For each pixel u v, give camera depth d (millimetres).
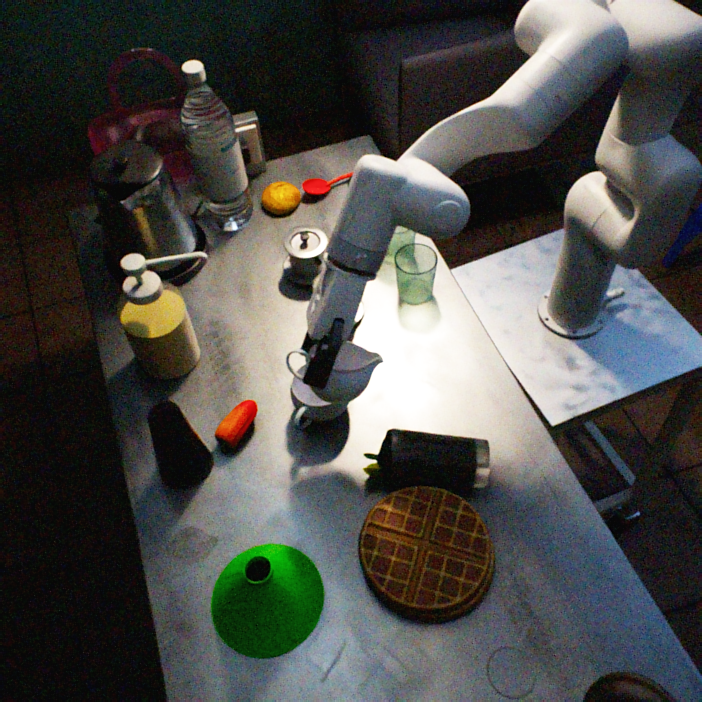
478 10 2566
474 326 1343
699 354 1452
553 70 974
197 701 1011
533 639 1037
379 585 1045
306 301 1393
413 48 2454
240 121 1499
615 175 1198
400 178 968
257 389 1285
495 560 1099
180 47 2725
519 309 1532
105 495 2148
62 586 2007
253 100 2966
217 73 2838
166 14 2630
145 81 2774
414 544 1080
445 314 1362
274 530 1138
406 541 1083
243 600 1016
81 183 2900
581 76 975
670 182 1139
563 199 2748
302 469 1194
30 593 2002
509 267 1598
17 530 2102
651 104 1123
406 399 1261
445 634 1044
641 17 1033
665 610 1911
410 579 1051
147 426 1253
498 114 997
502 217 2711
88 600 1983
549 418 1384
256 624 1020
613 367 1442
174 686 1023
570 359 1457
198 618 1071
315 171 1597
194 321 1377
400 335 1339
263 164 1586
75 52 2628
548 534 1118
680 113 2975
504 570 1090
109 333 1369
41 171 2904
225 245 1484
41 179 2919
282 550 1091
